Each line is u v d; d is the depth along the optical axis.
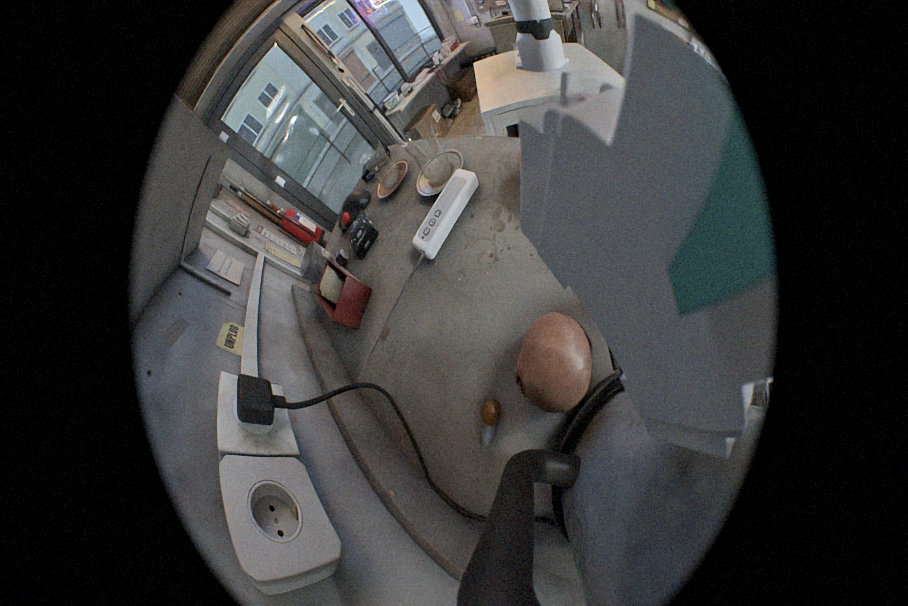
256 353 0.166
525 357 0.145
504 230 0.250
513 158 0.274
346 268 0.416
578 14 0.556
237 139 0.493
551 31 0.220
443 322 0.258
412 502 0.162
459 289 0.259
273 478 0.066
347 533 0.097
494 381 0.209
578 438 0.129
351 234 0.391
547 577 0.092
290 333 0.302
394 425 0.252
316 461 0.144
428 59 1.584
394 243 0.348
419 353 0.263
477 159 0.309
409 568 0.095
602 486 0.063
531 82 0.328
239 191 0.666
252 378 0.097
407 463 0.219
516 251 0.235
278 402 0.113
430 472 0.210
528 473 0.085
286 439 0.104
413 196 0.361
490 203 0.272
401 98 1.483
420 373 0.255
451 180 0.288
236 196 0.673
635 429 0.066
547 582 0.085
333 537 0.066
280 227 1.089
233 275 0.233
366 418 0.251
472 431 0.204
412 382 0.257
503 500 0.063
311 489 0.087
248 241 0.423
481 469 0.186
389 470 0.189
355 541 0.095
